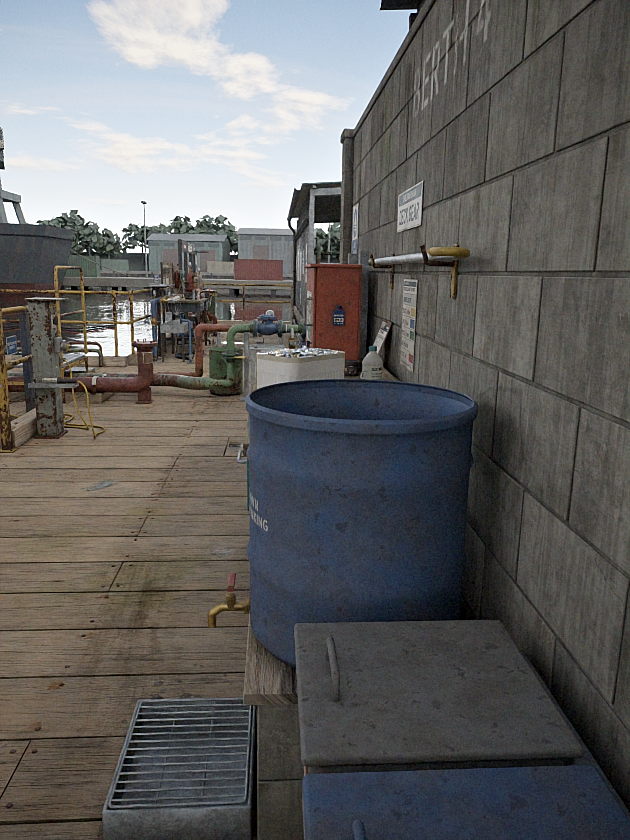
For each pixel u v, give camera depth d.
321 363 2.598
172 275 12.272
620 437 1.063
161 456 5.069
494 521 1.667
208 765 1.891
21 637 2.549
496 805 0.902
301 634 1.318
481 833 0.856
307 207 10.830
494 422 1.677
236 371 7.539
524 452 1.469
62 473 4.591
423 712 1.090
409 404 1.884
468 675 1.193
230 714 2.057
